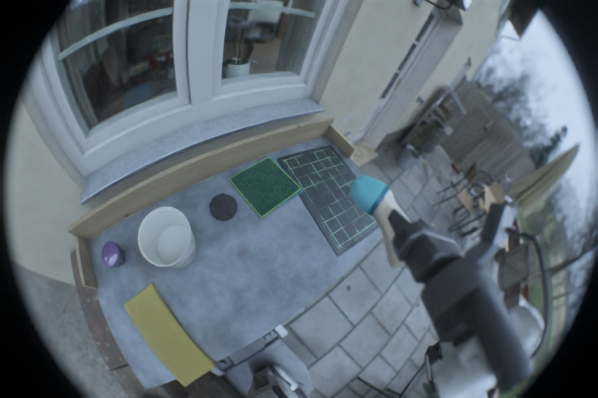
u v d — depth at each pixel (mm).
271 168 704
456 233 2129
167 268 416
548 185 718
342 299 1307
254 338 390
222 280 456
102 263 320
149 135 473
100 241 349
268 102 748
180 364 267
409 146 2417
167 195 523
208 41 365
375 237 676
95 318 260
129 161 428
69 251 319
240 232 549
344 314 1241
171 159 557
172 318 337
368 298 1356
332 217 668
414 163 2323
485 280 104
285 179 694
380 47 700
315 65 706
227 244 517
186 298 392
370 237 670
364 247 640
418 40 1170
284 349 871
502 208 105
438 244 177
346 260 595
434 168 2870
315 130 825
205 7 263
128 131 396
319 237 615
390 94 1827
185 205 535
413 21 588
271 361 804
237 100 635
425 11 527
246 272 490
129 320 277
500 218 105
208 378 606
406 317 1315
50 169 153
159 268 406
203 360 300
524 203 1053
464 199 1900
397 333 1209
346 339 1121
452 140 3245
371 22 523
